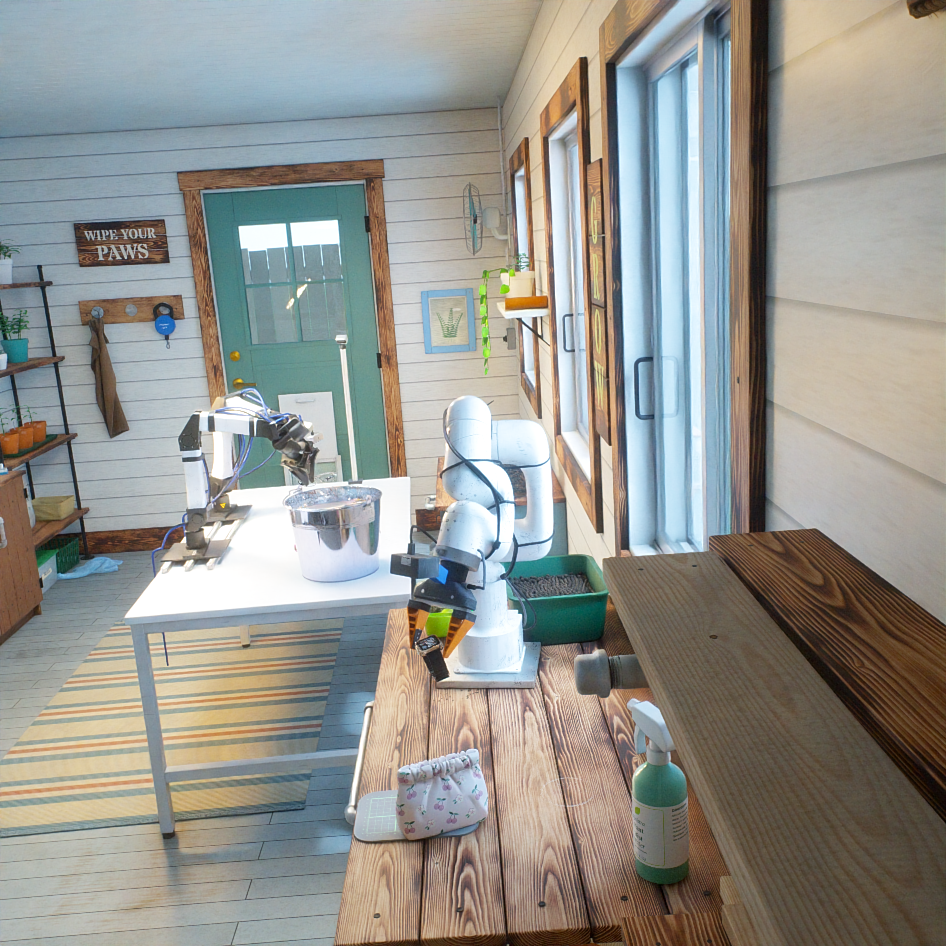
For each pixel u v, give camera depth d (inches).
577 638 81.17
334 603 113.18
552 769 62.39
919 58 28.53
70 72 152.51
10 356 216.10
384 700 73.44
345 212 222.92
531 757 64.00
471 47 152.33
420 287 226.89
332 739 140.15
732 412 47.38
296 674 162.23
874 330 32.62
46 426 232.50
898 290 30.70
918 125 28.81
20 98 172.72
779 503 43.64
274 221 222.89
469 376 231.72
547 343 138.26
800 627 24.50
